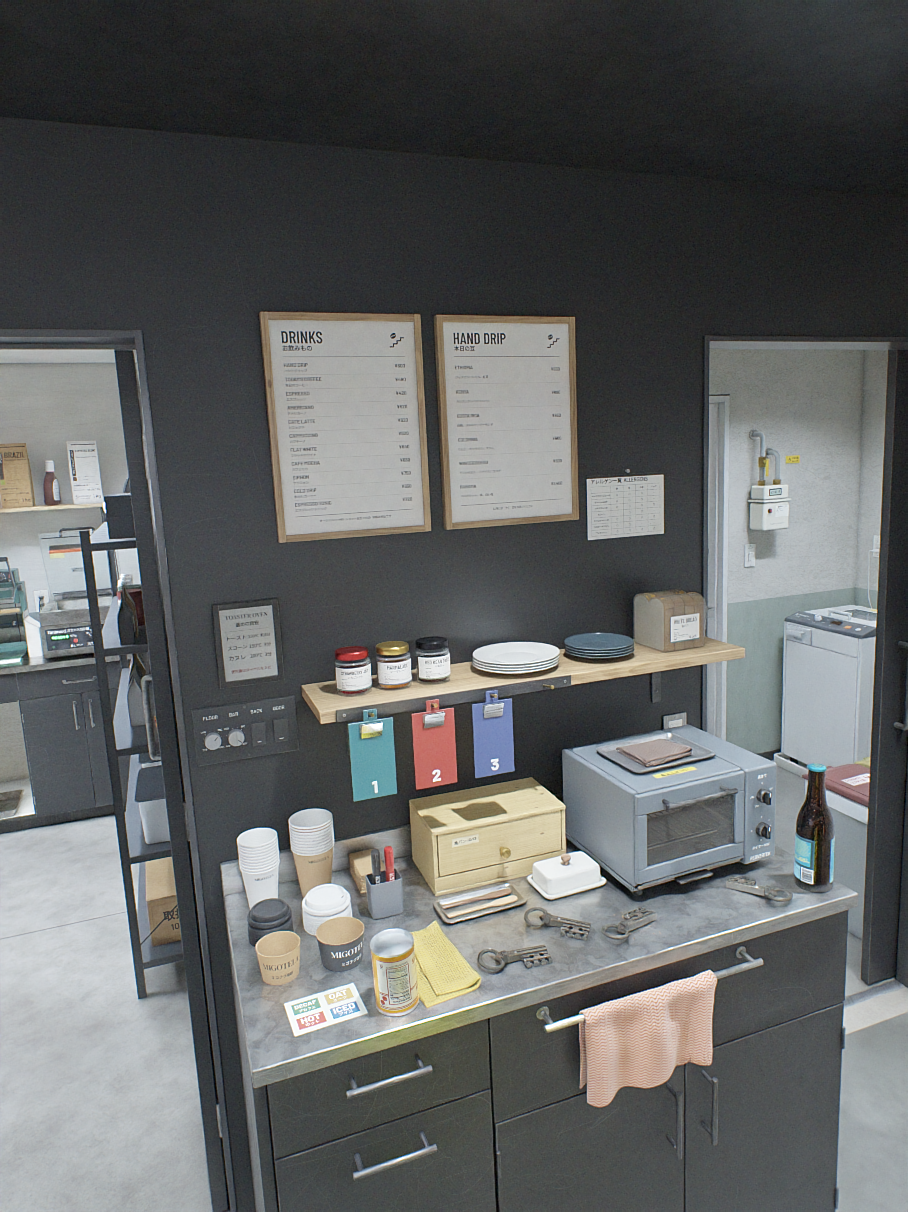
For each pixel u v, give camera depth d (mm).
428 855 1670
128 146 1445
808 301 2009
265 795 1706
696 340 1913
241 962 1461
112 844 3932
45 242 1422
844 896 1581
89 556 2509
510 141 1585
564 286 1776
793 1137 1655
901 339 2123
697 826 1807
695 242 1874
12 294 1416
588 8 1123
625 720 1999
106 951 3051
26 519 4405
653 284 1852
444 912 1586
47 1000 2781
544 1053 1403
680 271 1872
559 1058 1416
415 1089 1322
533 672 1709
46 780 4080
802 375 4279
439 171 1645
